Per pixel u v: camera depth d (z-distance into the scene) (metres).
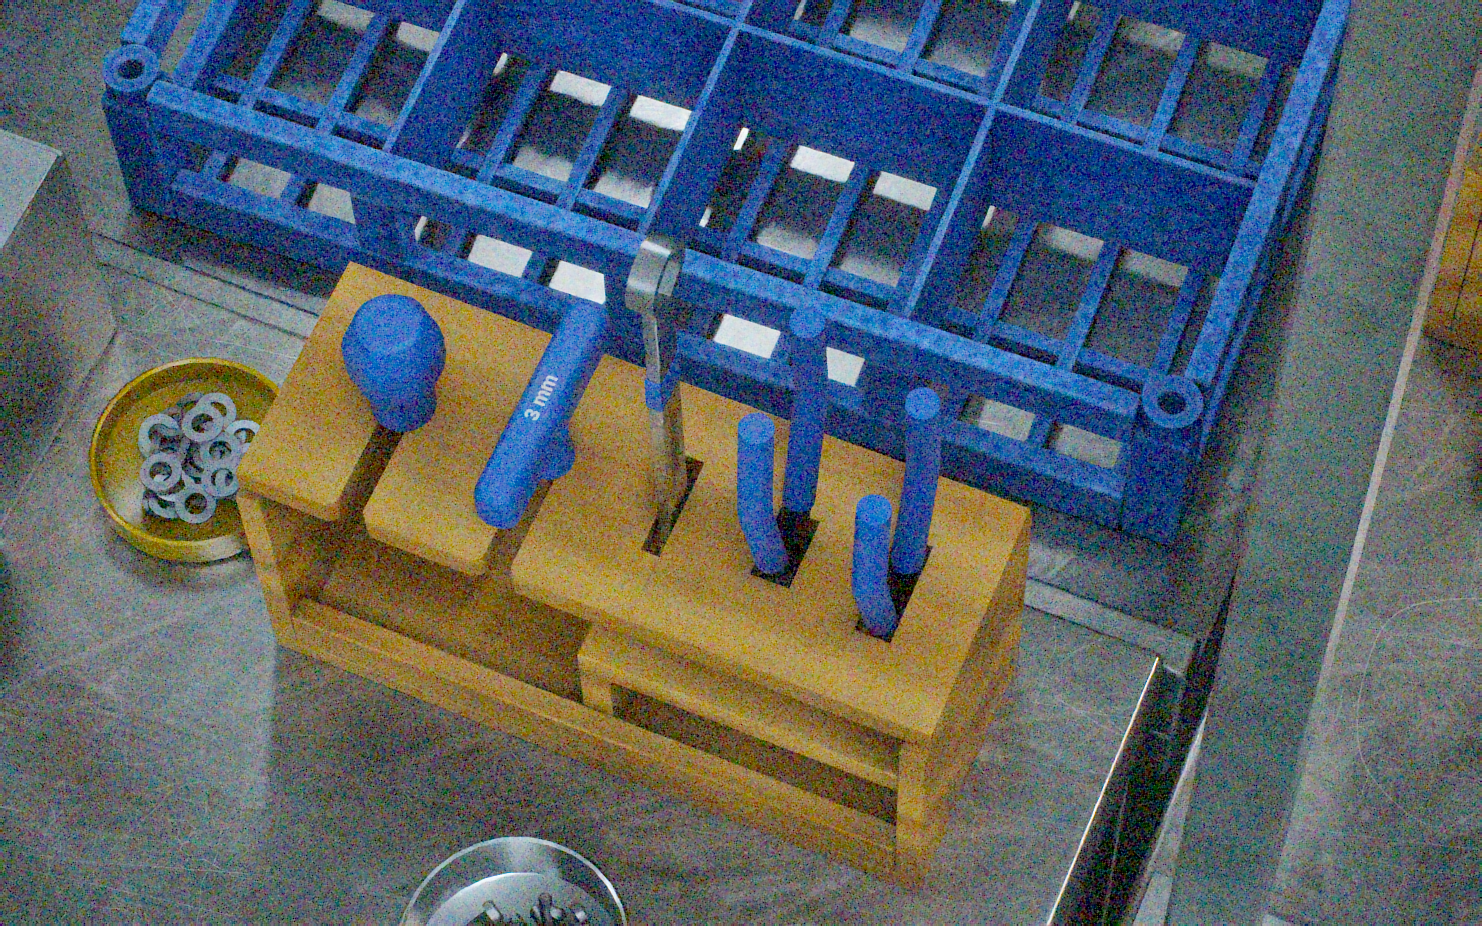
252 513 1.341
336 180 1.650
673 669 1.352
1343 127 0.875
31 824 1.405
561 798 1.406
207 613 1.445
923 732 1.275
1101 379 1.692
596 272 1.723
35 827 1.405
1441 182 0.879
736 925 1.381
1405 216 0.894
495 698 1.394
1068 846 1.393
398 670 1.410
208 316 1.506
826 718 1.342
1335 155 0.885
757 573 1.315
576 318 1.304
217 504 1.464
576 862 1.365
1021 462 1.639
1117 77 1.767
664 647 1.303
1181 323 1.690
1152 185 1.658
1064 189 1.687
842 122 1.708
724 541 1.310
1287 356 0.967
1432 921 1.376
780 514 1.318
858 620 1.295
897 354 1.597
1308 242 0.921
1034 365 1.580
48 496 1.470
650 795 1.406
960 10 1.786
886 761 1.334
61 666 1.435
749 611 1.298
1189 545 1.652
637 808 1.403
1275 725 1.144
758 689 1.348
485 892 1.386
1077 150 1.657
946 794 1.363
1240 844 1.225
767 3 1.710
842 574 1.303
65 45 1.788
